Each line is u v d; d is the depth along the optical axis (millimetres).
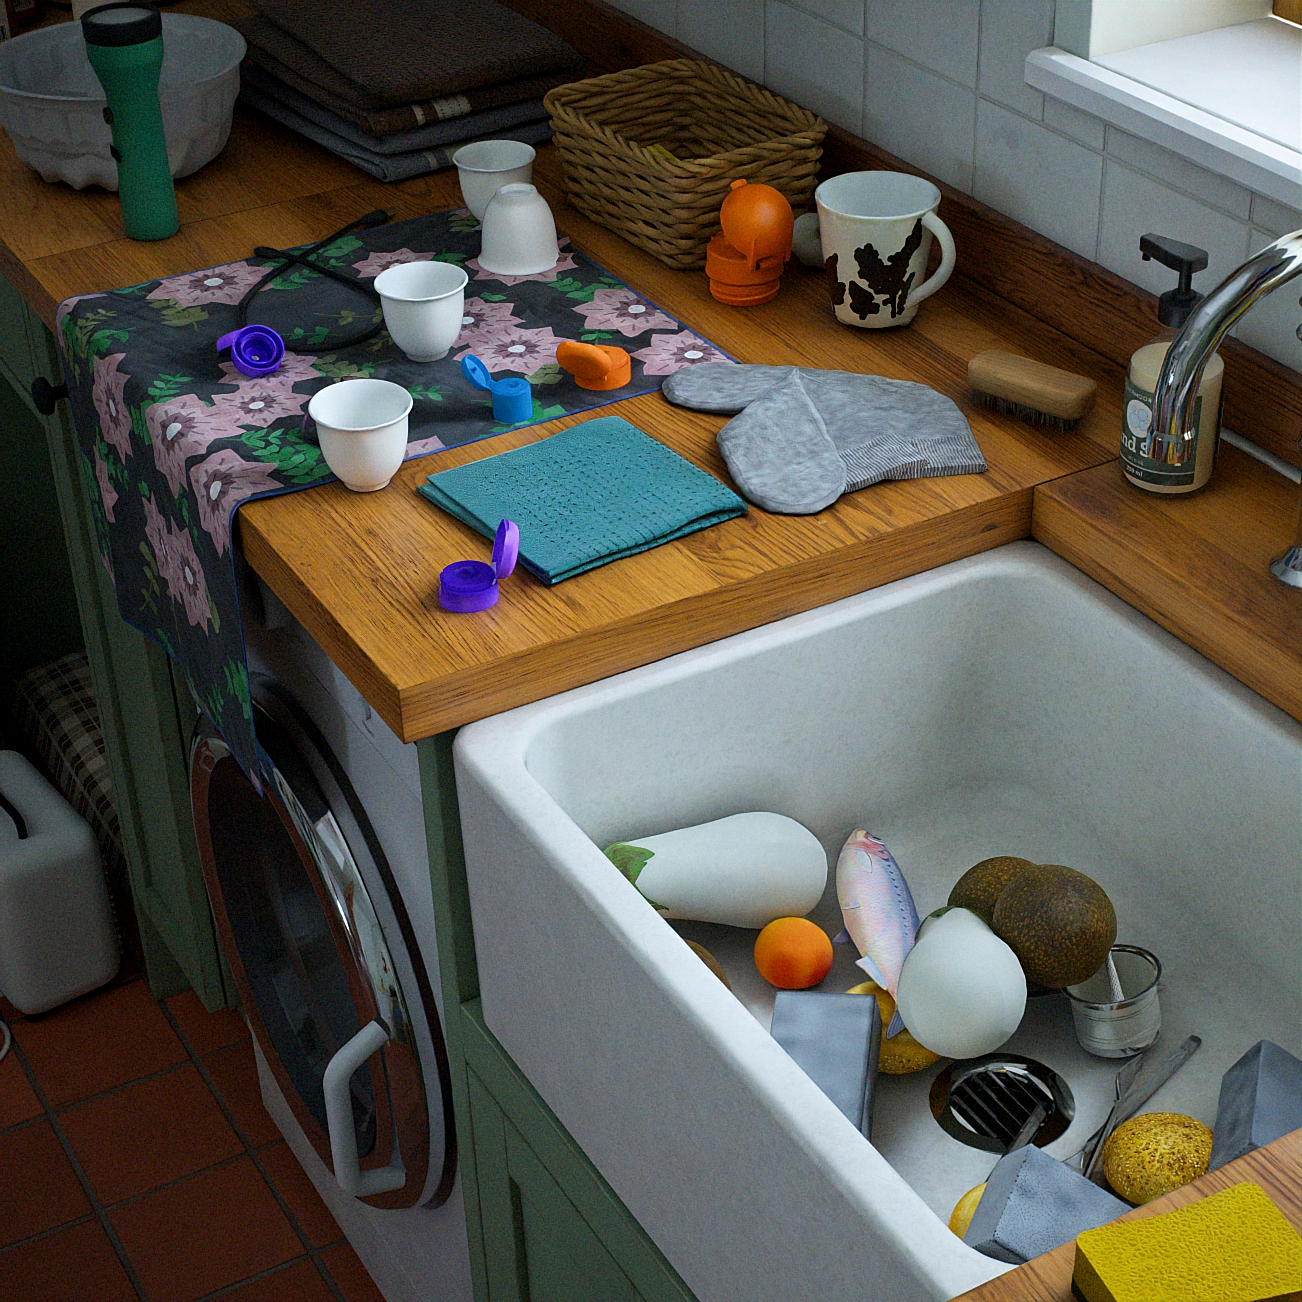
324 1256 2246
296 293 1895
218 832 2046
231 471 1638
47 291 1919
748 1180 1220
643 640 1489
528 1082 1509
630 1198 1396
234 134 2210
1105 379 1731
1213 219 1608
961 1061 1466
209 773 1983
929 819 1664
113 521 1887
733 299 1852
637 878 1491
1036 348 1777
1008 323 1816
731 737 1540
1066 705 1606
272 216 2038
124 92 1927
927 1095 1442
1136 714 1537
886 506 1581
